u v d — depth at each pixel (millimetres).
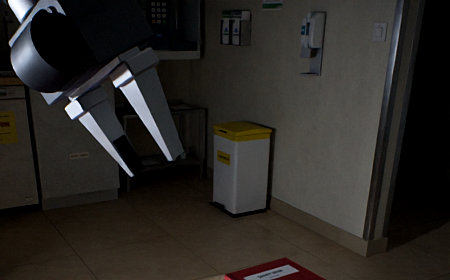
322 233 3321
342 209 3131
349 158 2998
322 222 3300
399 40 2561
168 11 3801
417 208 3846
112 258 2973
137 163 431
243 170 3484
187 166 4740
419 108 4154
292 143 3416
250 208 3633
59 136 3495
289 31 3227
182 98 4479
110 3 349
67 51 350
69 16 330
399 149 2849
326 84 3040
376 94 2738
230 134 3406
